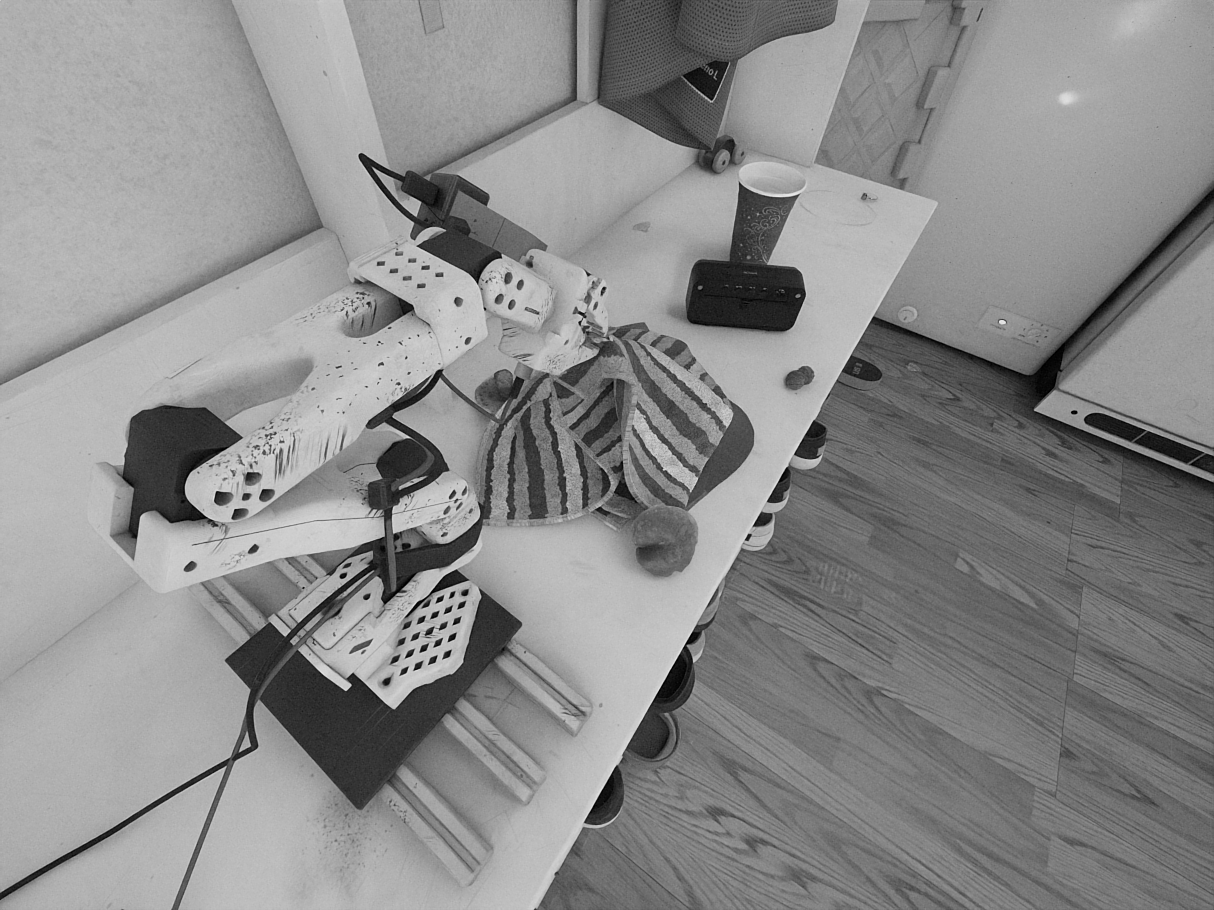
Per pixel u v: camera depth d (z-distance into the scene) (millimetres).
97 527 188
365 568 298
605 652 386
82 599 373
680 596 414
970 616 958
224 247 367
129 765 331
